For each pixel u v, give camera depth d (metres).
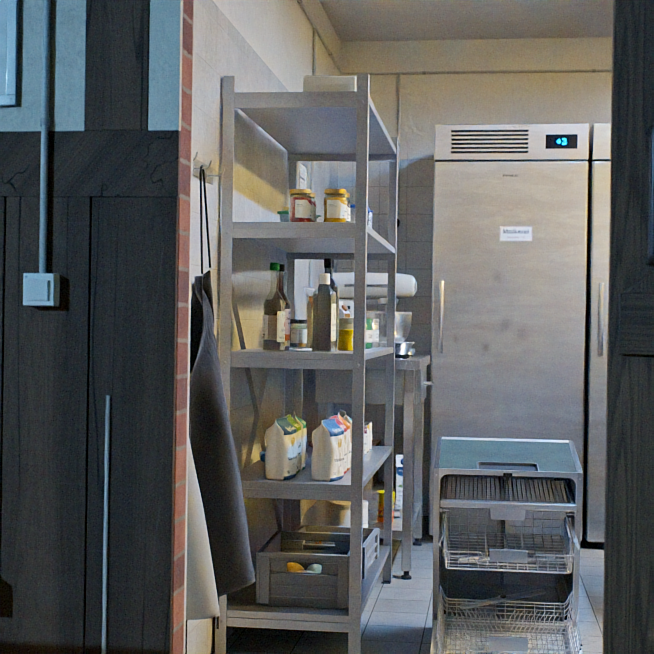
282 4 4.708
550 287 5.555
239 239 3.967
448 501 3.548
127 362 2.504
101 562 2.511
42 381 2.528
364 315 3.589
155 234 2.496
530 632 3.536
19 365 2.535
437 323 5.627
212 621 3.659
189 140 2.575
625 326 2.304
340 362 3.602
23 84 2.534
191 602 2.789
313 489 3.616
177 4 2.488
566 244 5.545
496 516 3.538
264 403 4.459
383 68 6.491
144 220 2.499
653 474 2.314
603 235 5.522
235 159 3.885
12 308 2.537
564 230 5.547
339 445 3.701
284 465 3.678
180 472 2.543
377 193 6.494
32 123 2.531
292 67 4.967
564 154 5.551
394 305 4.749
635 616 2.318
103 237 2.511
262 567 3.700
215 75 3.585
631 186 2.320
